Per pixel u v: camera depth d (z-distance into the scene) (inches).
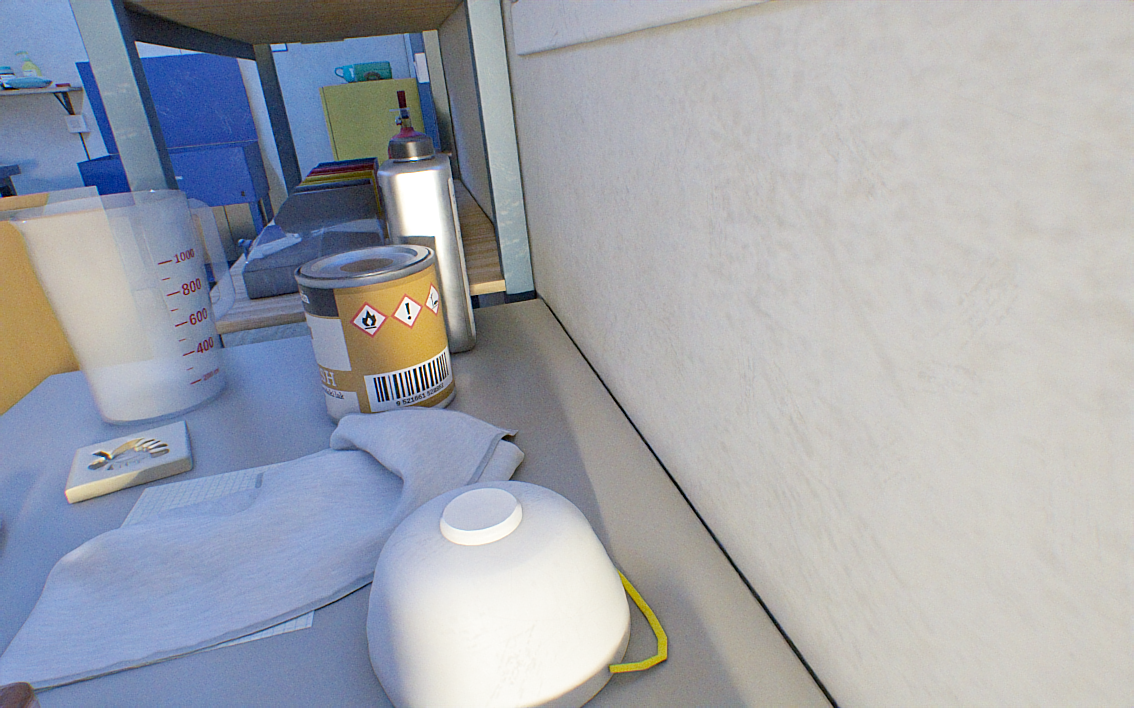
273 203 169.79
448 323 26.30
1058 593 6.85
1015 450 7.02
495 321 29.88
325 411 23.16
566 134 23.01
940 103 7.21
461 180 70.32
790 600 12.49
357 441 18.14
